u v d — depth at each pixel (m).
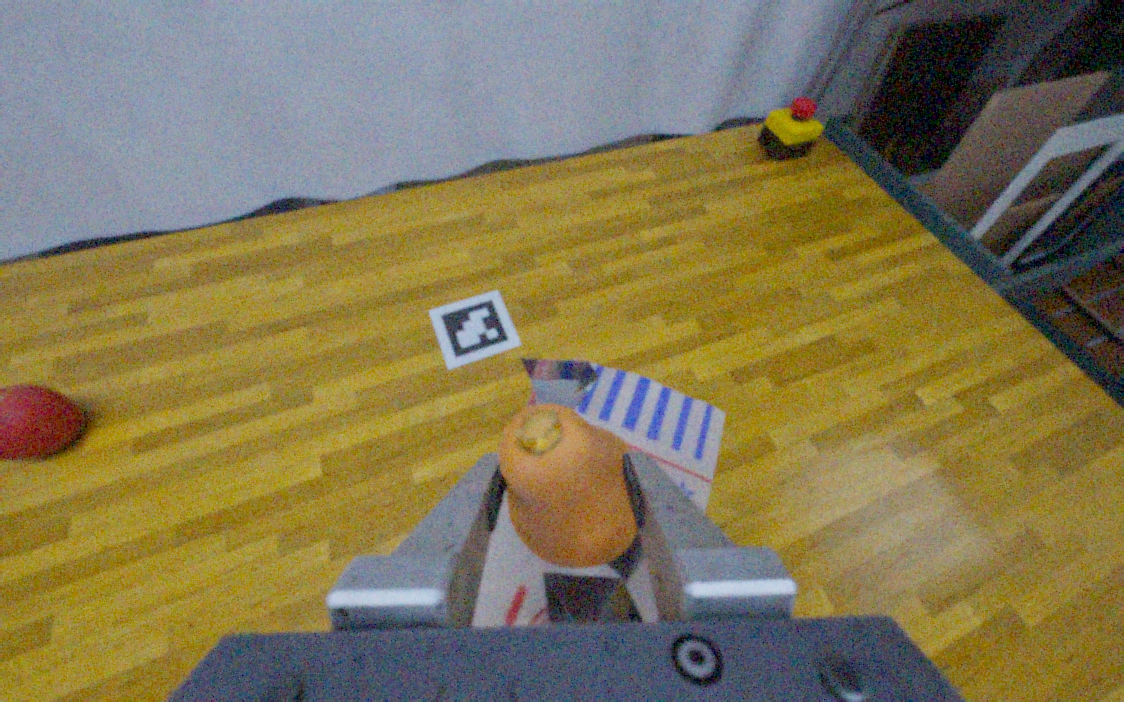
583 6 0.503
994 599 0.385
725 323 0.525
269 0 0.394
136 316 0.470
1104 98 1.331
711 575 0.078
